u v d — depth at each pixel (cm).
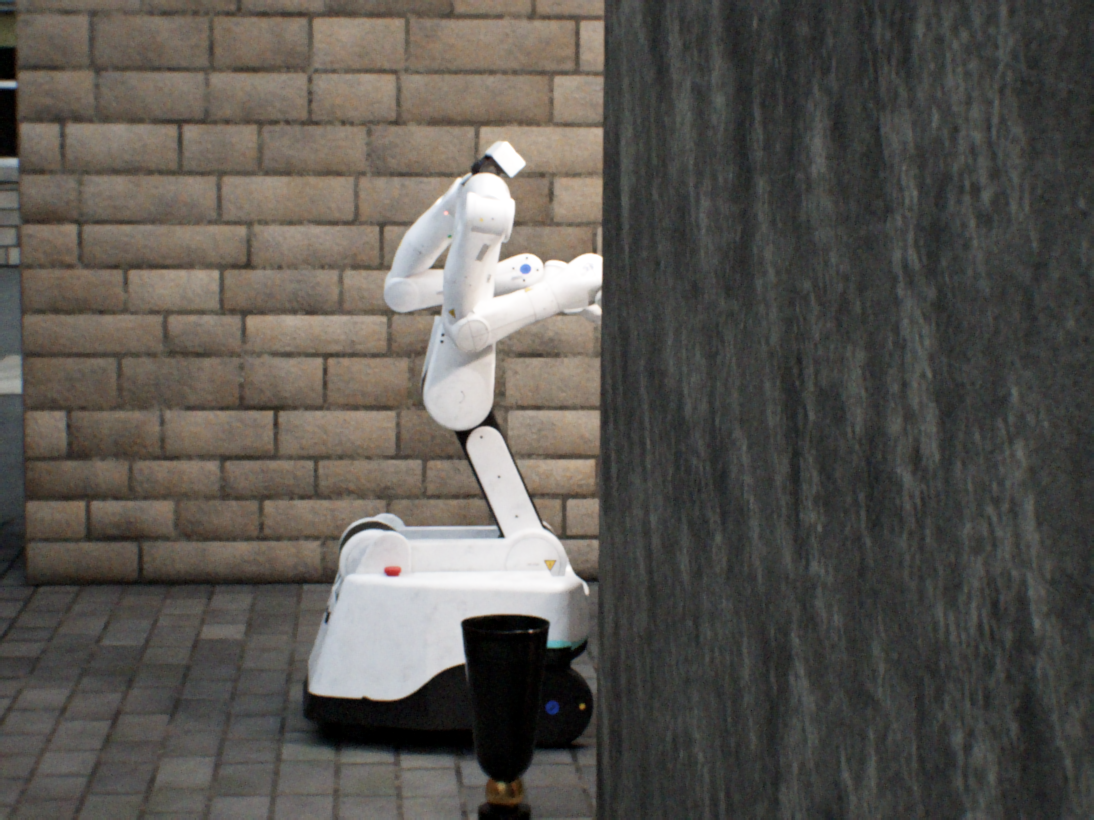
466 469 718.5
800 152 242.5
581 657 622.4
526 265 567.1
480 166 534.5
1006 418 165.0
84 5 693.7
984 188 170.7
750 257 273.9
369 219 707.6
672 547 343.4
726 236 292.0
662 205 354.4
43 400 706.4
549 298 527.4
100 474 710.1
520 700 459.9
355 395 713.2
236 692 582.9
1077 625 148.6
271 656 620.7
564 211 711.4
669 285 346.4
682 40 331.9
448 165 707.4
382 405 714.5
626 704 403.8
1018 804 162.0
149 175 701.3
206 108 700.2
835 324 224.7
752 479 272.7
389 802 489.6
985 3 170.4
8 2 2170.0
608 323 432.6
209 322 707.3
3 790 495.9
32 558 711.7
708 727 307.8
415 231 563.2
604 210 439.5
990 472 169.2
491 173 534.3
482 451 540.8
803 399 241.1
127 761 519.6
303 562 718.0
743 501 279.2
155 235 702.9
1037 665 157.4
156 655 620.8
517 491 542.7
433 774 510.7
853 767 216.7
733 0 286.2
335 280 708.6
